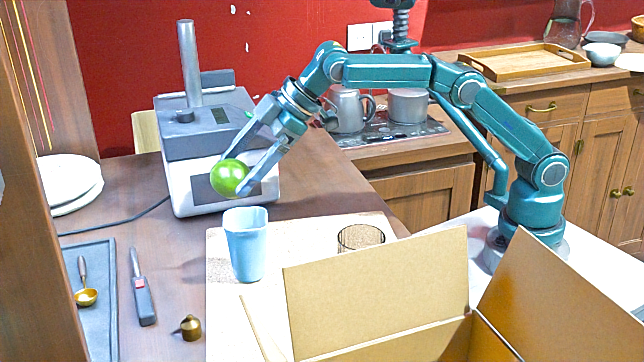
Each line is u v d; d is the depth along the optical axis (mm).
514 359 548
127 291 880
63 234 1009
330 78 844
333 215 1049
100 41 1730
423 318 587
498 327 574
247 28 1843
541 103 1837
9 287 602
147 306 819
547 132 1898
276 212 1067
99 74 1771
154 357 763
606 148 2018
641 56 1977
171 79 1843
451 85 865
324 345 555
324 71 850
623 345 461
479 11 2062
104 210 1083
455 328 602
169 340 789
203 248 973
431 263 576
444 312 594
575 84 1828
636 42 2139
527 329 543
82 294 849
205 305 849
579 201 2086
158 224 1038
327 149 1291
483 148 1146
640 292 1032
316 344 552
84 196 1090
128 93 1823
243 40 1856
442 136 1773
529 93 1805
